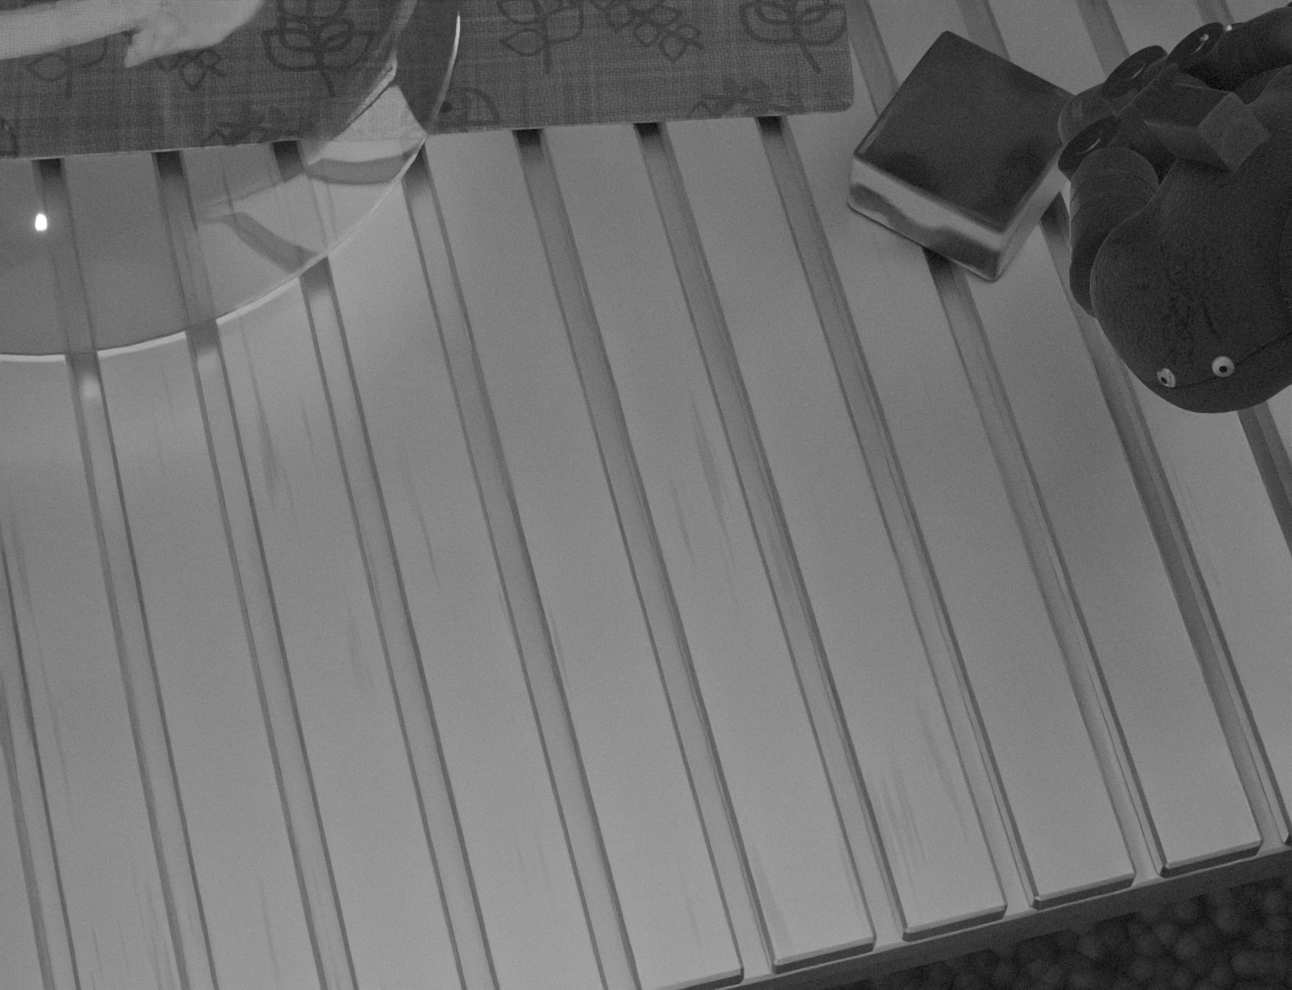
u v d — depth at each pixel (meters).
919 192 0.956
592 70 1.016
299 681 0.914
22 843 0.891
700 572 0.930
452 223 0.990
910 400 0.957
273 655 0.931
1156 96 0.844
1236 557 0.930
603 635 0.920
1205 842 0.887
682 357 0.965
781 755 0.901
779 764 0.900
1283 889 1.714
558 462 0.948
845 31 1.022
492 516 0.953
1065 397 0.957
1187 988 1.688
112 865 0.887
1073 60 1.018
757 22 1.024
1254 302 0.747
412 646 0.932
